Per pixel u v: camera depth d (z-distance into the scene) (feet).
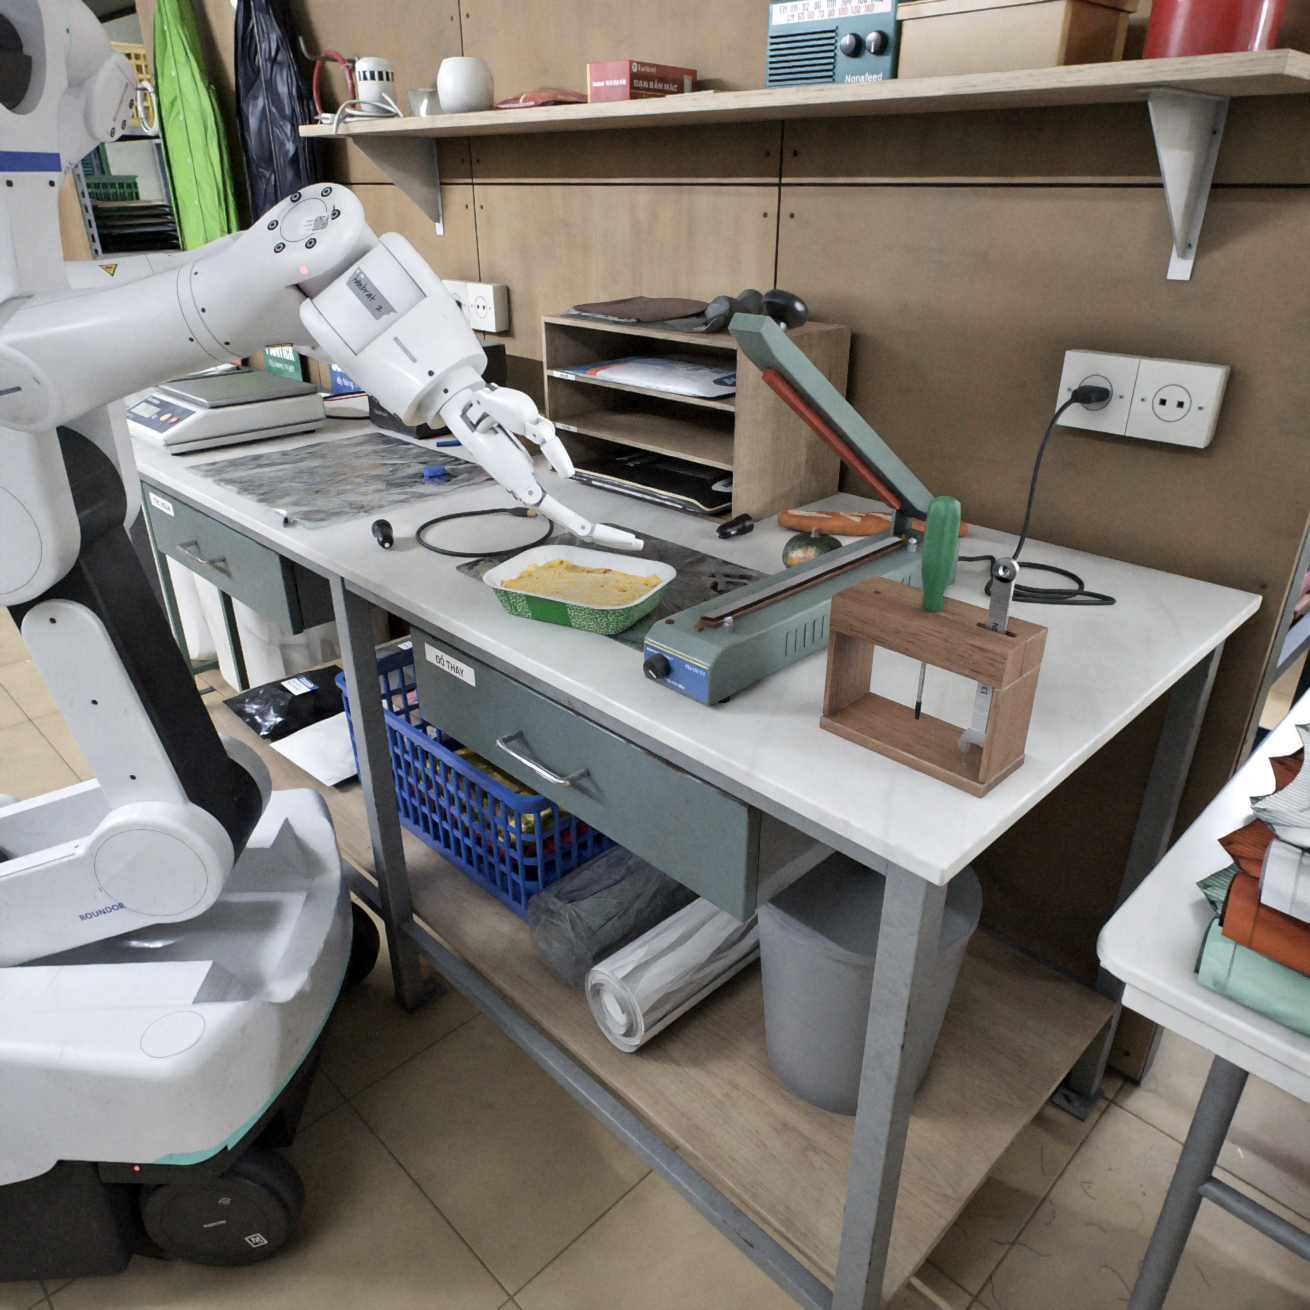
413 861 5.338
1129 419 3.702
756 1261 3.464
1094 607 3.528
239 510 4.564
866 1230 2.916
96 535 3.392
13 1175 3.599
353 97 6.467
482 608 3.515
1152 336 3.665
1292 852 2.076
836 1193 3.585
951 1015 4.353
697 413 5.171
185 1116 3.470
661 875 5.231
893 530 3.635
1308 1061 1.957
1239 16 2.776
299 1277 3.956
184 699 3.795
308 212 2.373
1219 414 3.586
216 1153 3.624
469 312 6.439
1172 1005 2.135
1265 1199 4.263
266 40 6.949
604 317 4.661
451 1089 4.777
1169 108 3.043
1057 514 4.141
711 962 4.269
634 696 2.913
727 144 4.742
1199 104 3.191
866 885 3.662
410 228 6.820
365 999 5.303
